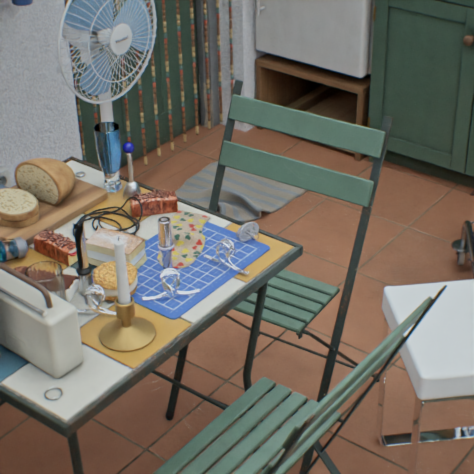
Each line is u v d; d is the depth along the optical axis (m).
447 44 3.413
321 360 2.870
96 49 2.549
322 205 3.592
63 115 3.230
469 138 3.515
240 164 2.500
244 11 3.827
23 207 2.094
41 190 2.159
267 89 4.045
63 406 1.654
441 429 2.619
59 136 3.245
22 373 1.725
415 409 2.172
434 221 3.489
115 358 1.755
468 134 3.510
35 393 1.682
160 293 1.911
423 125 3.617
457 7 3.320
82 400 1.665
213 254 2.020
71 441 1.726
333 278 3.210
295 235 3.427
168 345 1.782
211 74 4.000
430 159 3.654
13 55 2.983
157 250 2.036
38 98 3.120
